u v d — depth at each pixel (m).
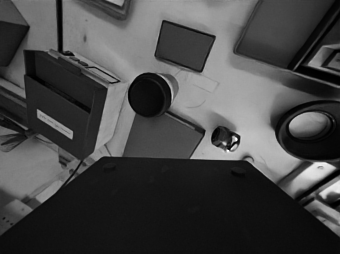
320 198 0.264
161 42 0.256
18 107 0.483
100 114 0.277
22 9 0.392
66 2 0.301
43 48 0.418
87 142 0.287
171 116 0.309
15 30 0.392
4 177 0.472
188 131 0.288
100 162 0.075
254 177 0.060
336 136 0.221
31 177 0.495
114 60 0.313
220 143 0.260
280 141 0.227
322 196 0.262
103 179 0.059
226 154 0.307
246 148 0.288
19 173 0.494
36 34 0.407
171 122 0.293
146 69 0.297
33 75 0.277
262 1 0.202
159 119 0.300
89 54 0.328
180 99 0.297
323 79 0.210
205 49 0.237
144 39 0.276
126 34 0.284
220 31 0.233
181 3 0.236
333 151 0.222
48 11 0.368
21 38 0.422
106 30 0.295
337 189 0.250
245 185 0.055
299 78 0.222
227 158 0.310
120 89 0.298
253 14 0.191
